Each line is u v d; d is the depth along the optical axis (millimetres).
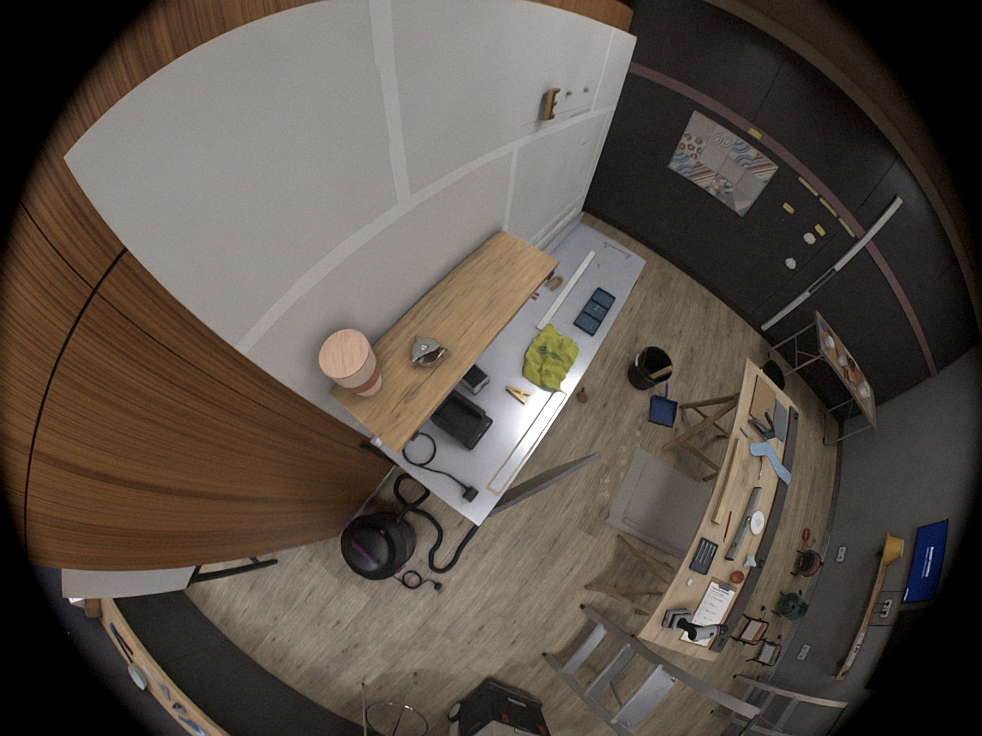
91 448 145
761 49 551
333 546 1506
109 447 183
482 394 1051
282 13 78
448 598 1443
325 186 290
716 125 1350
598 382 2086
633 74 1420
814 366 2071
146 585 365
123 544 198
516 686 1176
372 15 144
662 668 729
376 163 330
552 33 336
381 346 605
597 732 931
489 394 1053
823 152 801
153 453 282
